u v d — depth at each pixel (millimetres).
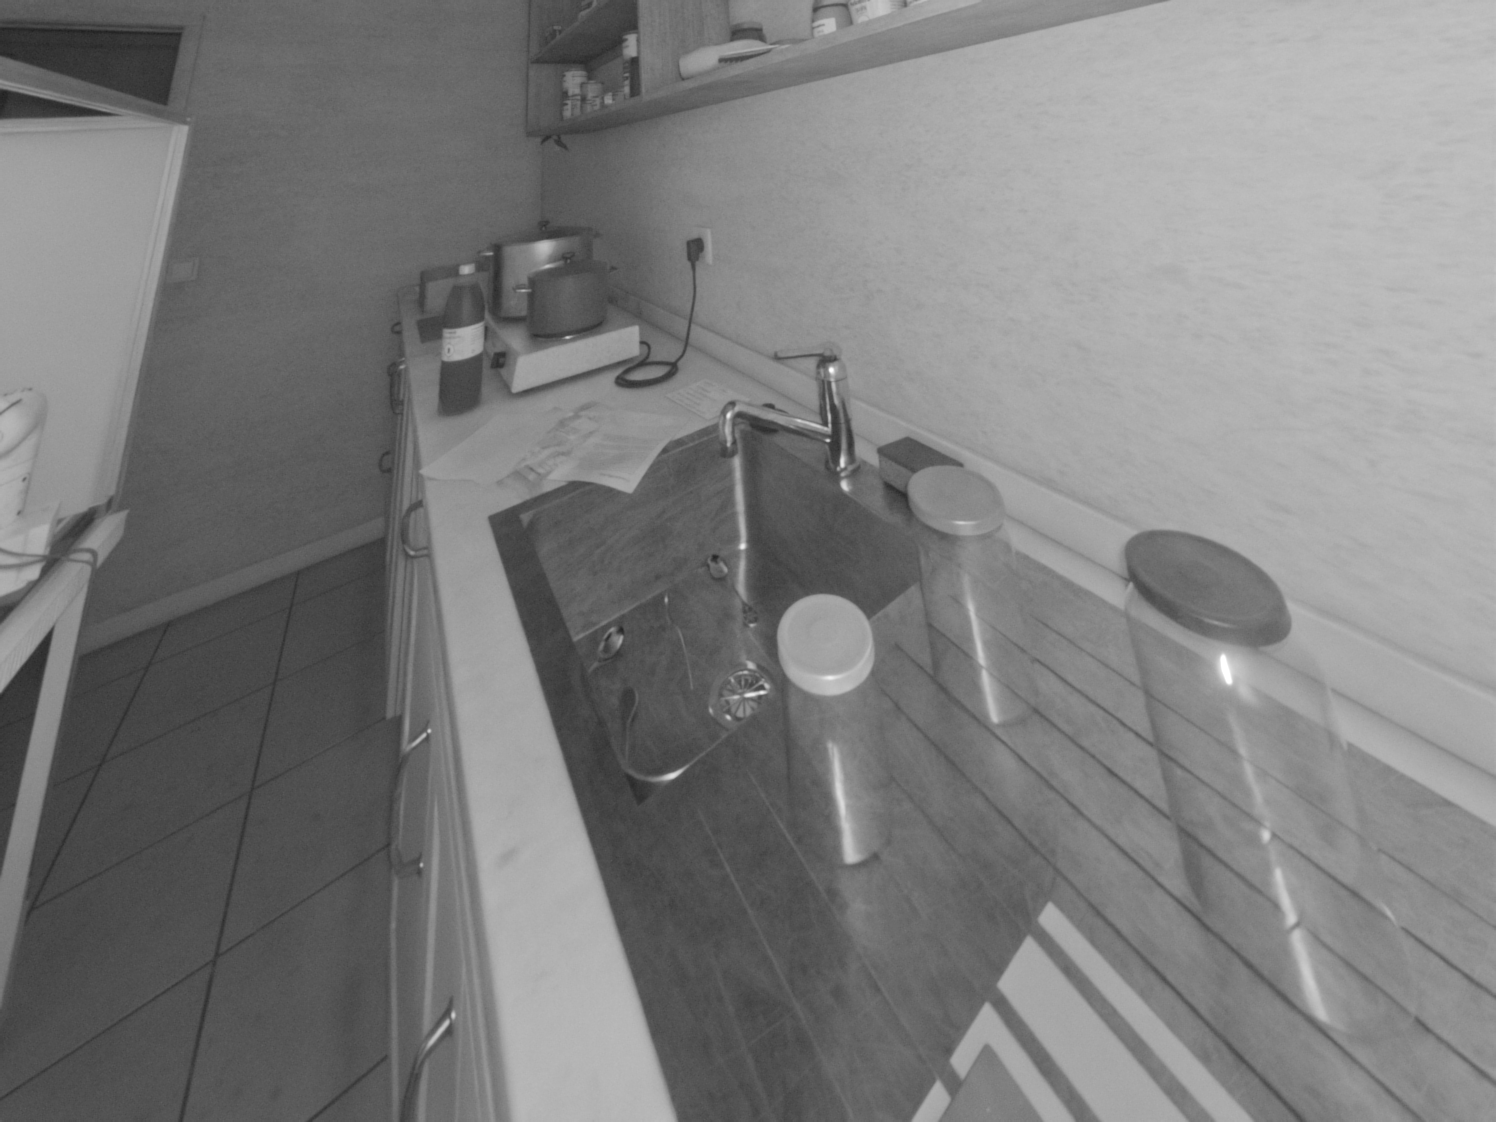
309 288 2158
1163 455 538
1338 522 439
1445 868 321
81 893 1074
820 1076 269
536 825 383
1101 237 600
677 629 701
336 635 1635
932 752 405
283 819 1170
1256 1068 259
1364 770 371
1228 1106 251
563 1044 286
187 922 1017
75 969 968
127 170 1256
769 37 1166
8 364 1095
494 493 780
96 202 1218
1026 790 377
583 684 480
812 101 1030
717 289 1258
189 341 1946
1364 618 424
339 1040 862
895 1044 276
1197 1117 248
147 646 1655
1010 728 416
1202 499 511
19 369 1100
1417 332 414
